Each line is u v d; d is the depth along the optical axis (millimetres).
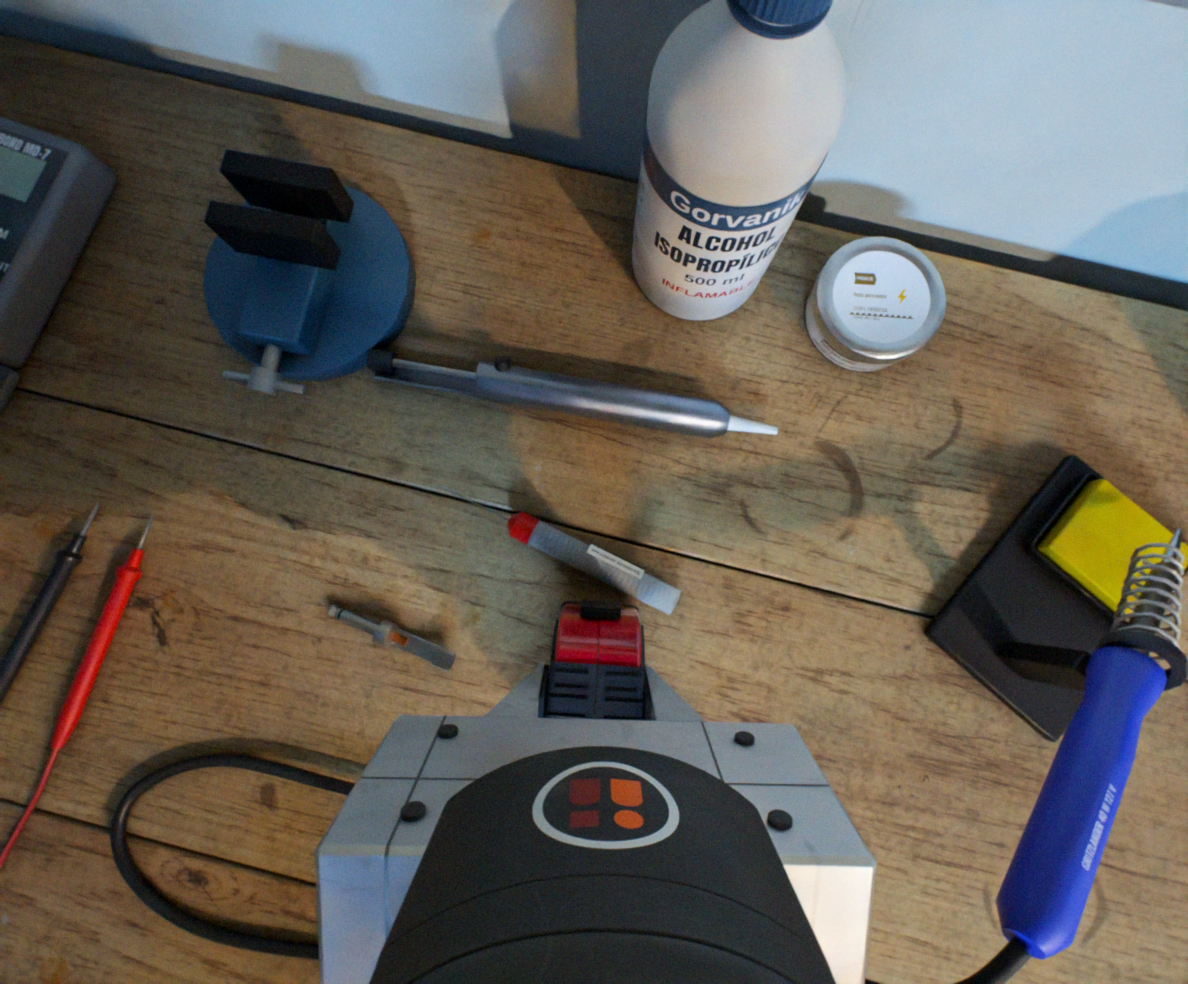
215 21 362
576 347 354
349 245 347
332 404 349
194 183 367
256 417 348
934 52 274
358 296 343
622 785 105
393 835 151
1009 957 197
